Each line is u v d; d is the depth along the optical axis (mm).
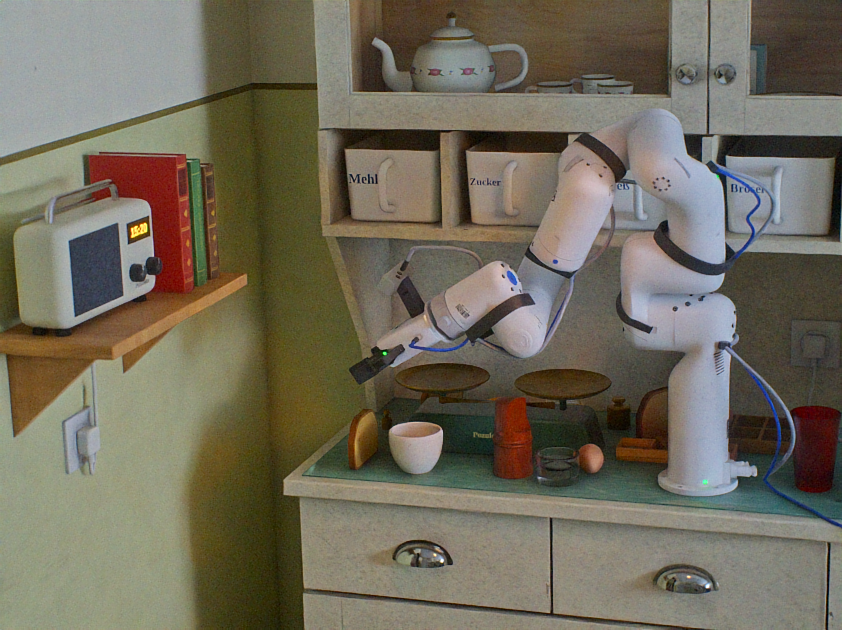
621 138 2602
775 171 2667
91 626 2729
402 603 2855
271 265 3312
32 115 2487
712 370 2669
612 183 2551
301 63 3195
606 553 2721
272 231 3294
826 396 3021
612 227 2691
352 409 3333
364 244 3072
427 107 2812
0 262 2421
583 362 3143
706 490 2700
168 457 2965
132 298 2536
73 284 2369
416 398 3262
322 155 2889
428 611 2843
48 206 2379
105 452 2745
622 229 2803
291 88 3210
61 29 2553
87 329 2428
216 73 3080
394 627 2870
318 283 3291
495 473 2819
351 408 3334
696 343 2662
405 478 2824
